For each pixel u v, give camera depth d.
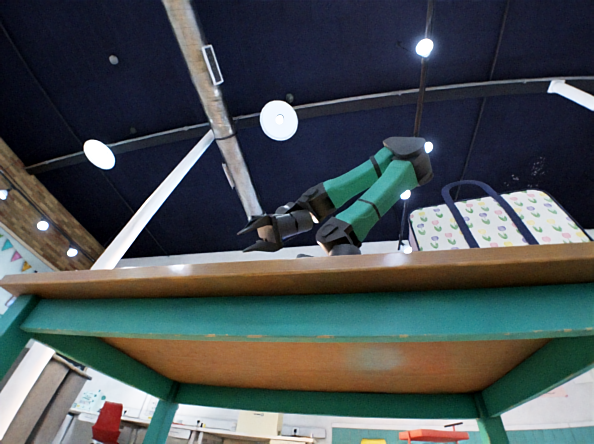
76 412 3.172
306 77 2.989
